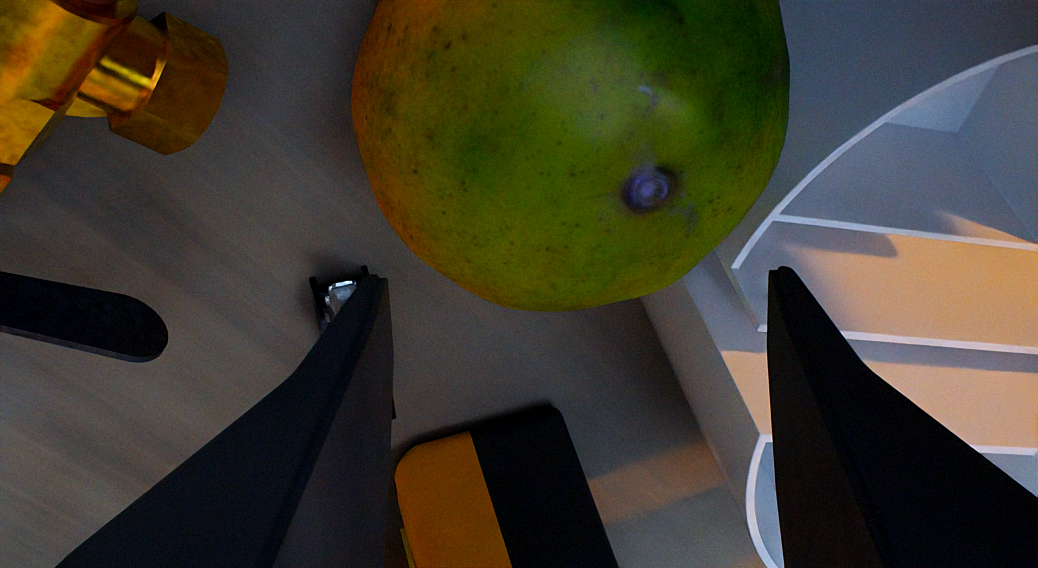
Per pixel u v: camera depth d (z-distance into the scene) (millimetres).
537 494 376
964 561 139
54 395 352
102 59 259
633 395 406
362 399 183
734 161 271
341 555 172
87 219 322
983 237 332
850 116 305
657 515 444
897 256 343
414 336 370
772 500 371
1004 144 350
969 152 360
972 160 357
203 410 368
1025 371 355
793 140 311
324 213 338
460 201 268
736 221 287
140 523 150
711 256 346
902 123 358
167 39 267
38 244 323
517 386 392
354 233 344
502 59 257
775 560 341
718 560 468
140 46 263
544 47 256
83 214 321
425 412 389
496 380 388
